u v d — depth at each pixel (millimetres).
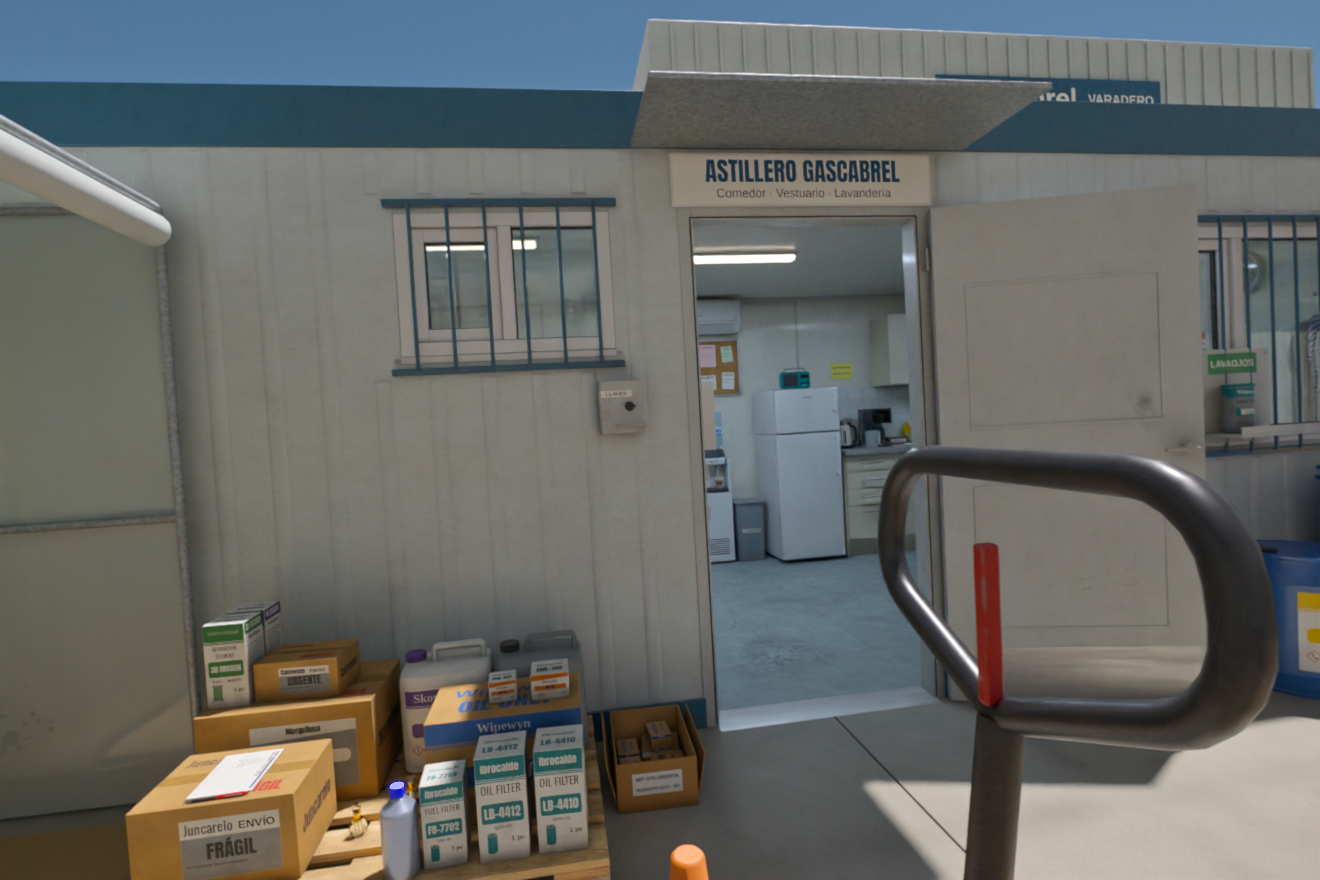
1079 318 2473
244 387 2238
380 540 2316
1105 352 2464
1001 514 2538
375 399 2303
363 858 1650
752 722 2518
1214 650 303
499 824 1577
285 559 2263
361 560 2308
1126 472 352
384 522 2316
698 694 2503
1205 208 2799
